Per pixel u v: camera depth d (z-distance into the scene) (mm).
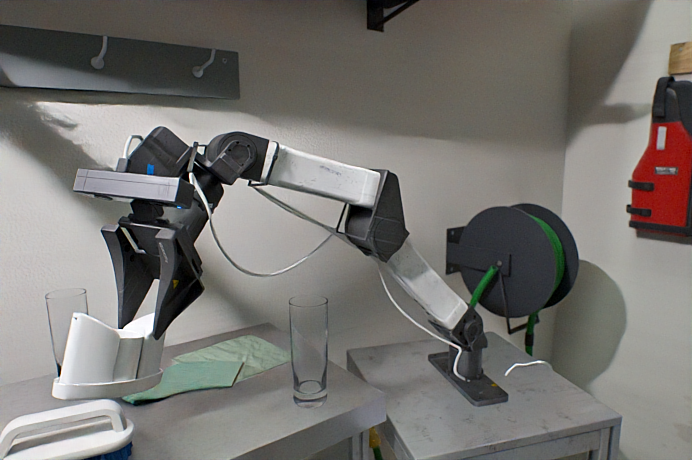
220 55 858
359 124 1097
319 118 1028
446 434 694
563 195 1702
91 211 777
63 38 705
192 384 721
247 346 876
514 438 681
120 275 508
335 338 1133
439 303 784
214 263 922
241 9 890
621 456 1618
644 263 1497
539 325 1717
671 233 1334
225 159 561
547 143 1598
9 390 708
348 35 1047
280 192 992
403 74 1161
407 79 1171
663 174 1328
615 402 1619
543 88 1543
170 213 533
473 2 1285
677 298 1428
